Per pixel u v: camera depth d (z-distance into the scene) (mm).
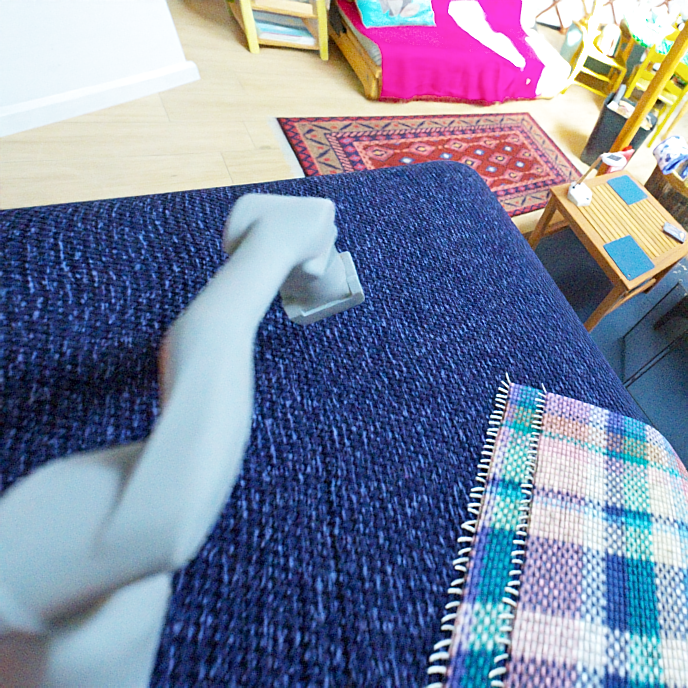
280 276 352
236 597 529
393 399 701
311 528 577
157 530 242
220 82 1866
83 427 580
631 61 4160
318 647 527
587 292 1827
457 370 772
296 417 643
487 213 1101
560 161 2544
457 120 2385
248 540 556
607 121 2402
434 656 548
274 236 375
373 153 1908
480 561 610
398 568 582
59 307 652
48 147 1419
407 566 586
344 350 724
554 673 578
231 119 1742
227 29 2141
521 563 625
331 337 731
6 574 226
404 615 561
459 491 655
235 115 1765
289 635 525
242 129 1726
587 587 641
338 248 853
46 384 597
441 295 867
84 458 257
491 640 573
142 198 804
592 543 676
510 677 559
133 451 260
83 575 234
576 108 3242
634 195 1819
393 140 2030
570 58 3653
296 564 556
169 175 1477
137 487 244
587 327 1609
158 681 490
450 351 791
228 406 270
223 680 499
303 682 512
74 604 239
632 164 2949
